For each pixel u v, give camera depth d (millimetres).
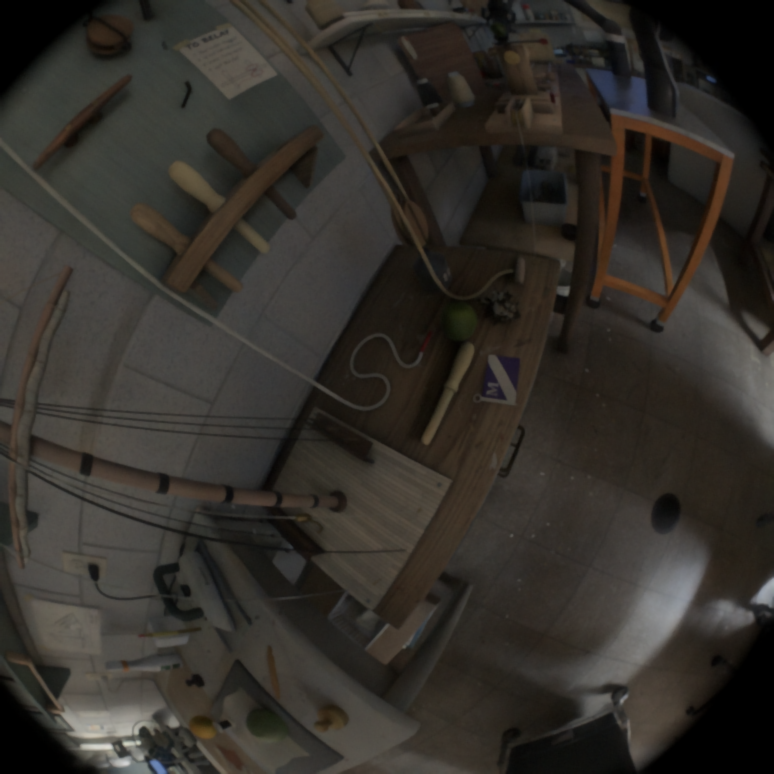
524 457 854
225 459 524
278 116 302
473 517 375
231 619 314
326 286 593
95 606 260
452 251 590
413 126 420
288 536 472
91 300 239
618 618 408
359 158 508
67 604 191
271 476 608
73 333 228
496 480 876
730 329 400
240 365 493
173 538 448
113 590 312
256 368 525
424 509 398
